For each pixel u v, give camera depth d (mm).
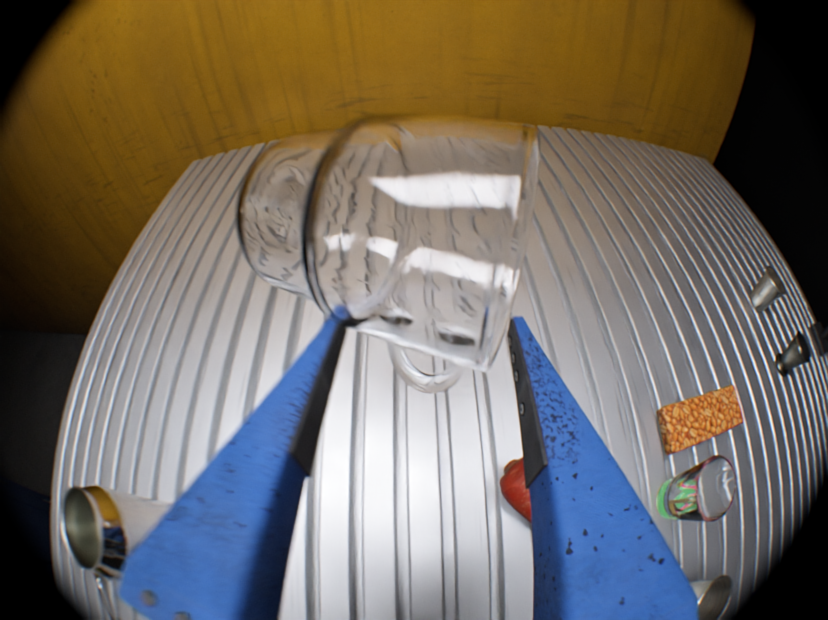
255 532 53
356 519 200
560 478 63
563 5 343
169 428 228
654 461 190
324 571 167
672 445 182
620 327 265
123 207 667
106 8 211
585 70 445
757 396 194
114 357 280
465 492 199
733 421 177
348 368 261
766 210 1184
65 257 789
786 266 297
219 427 243
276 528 61
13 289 917
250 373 261
